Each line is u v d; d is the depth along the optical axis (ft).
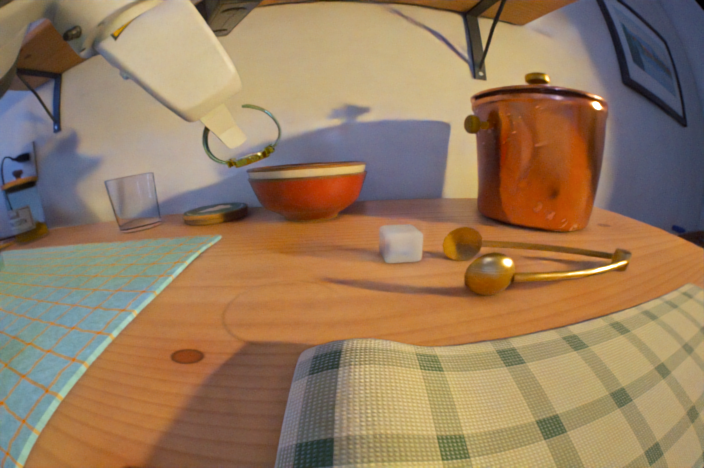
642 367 0.168
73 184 1.326
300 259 0.678
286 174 0.860
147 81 0.271
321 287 0.529
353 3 1.011
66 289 0.484
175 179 1.378
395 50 1.140
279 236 0.881
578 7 0.828
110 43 0.214
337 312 0.439
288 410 0.223
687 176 1.389
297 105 1.257
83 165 1.283
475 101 0.848
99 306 0.424
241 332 0.389
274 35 1.084
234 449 0.190
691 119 1.038
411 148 1.367
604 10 0.719
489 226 0.882
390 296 0.480
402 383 0.229
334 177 0.881
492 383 0.236
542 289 0.443
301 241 0.819
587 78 1.126
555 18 0.938
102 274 0.581
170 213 1.457
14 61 0.193
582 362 0.226
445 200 1.395
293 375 0.301
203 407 0.241
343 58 1.158
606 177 1.436
